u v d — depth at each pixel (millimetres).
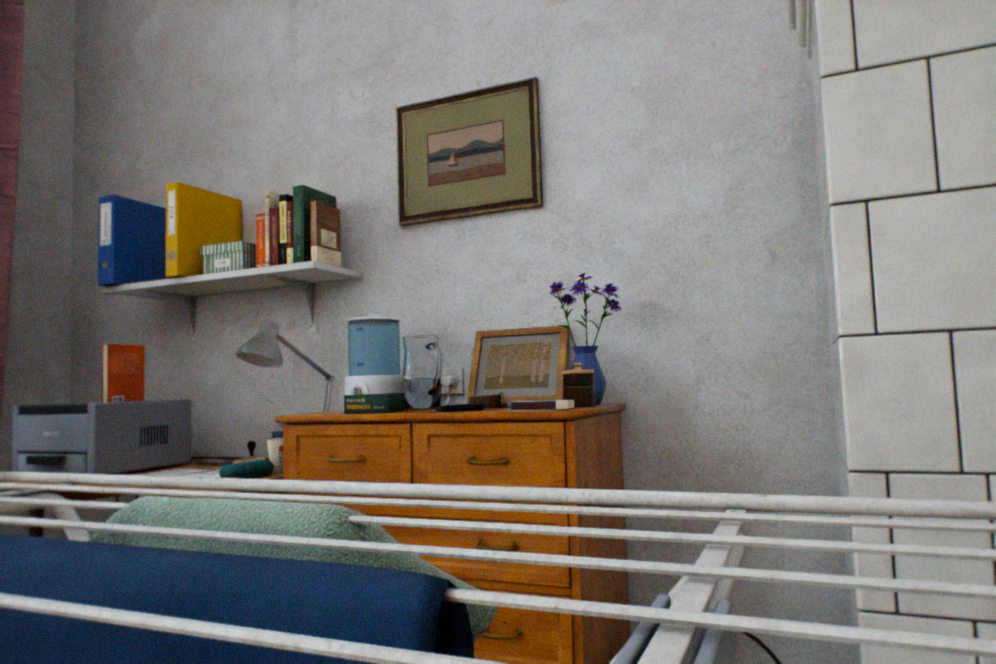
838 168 1255
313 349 2448
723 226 1920
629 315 2010
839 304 1243
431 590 311
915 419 1186
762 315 1867
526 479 1620
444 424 1707
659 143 2003
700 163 1954
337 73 2474
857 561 1209
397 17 2386
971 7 1187
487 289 2193
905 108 1218
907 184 1210
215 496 641
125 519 571
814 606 1778
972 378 1157
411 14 2364
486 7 2251
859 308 1229
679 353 1947
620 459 1950
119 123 2908
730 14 1944
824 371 1799
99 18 2995
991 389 1146
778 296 1853
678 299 1957
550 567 1585
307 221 2245
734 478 1872
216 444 2600
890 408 1201
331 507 503
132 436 2150
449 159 2252
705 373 1917
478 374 2119
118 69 2930
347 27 2468
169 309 2735
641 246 2007
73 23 3050
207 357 2642
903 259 1207
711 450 1899
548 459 1601
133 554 385
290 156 2537
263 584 340
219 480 716
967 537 1147
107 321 2870
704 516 469
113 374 2202
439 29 2317
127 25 2923
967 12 1189
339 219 2323
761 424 1852
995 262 1153
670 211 1980
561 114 2128
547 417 1594
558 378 2000
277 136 2567
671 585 1921
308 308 2466
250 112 2625
